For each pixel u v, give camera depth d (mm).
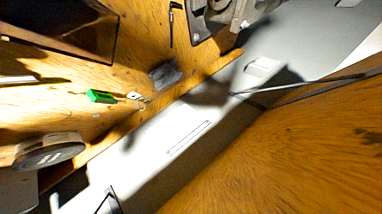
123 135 302
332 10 503
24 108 150
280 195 69
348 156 61
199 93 369
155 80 264
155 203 227
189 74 374
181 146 280
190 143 282
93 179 275
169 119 331
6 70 115
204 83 391
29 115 161
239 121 292
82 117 225
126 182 258
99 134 309
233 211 84
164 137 302
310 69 344
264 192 79
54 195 270
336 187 53
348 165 57
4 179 187
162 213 185
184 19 202
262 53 425
